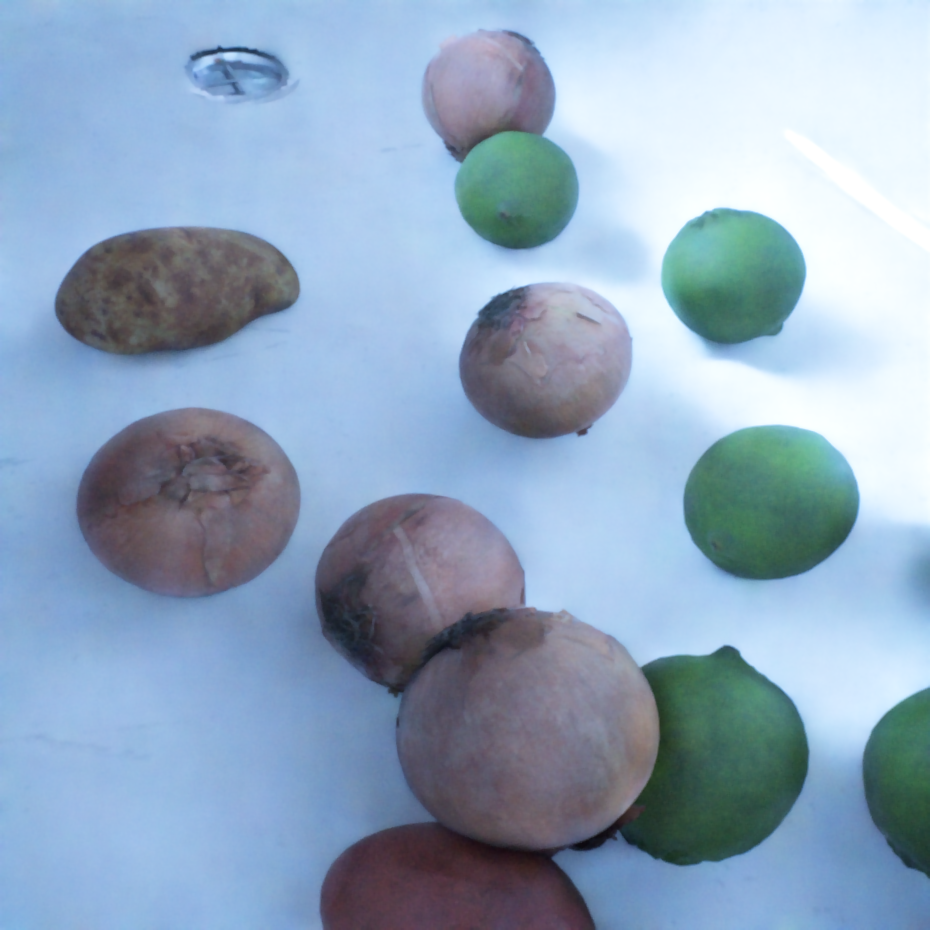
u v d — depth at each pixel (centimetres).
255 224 55.6
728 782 30.7
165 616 38.7
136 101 62.0
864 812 36.3
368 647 33.5
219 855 33.1
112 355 47.9
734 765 30.8
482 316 43.8
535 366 41.4
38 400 45.5
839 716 38.6
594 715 27.4
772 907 33.9
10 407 45.0
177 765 34.9
